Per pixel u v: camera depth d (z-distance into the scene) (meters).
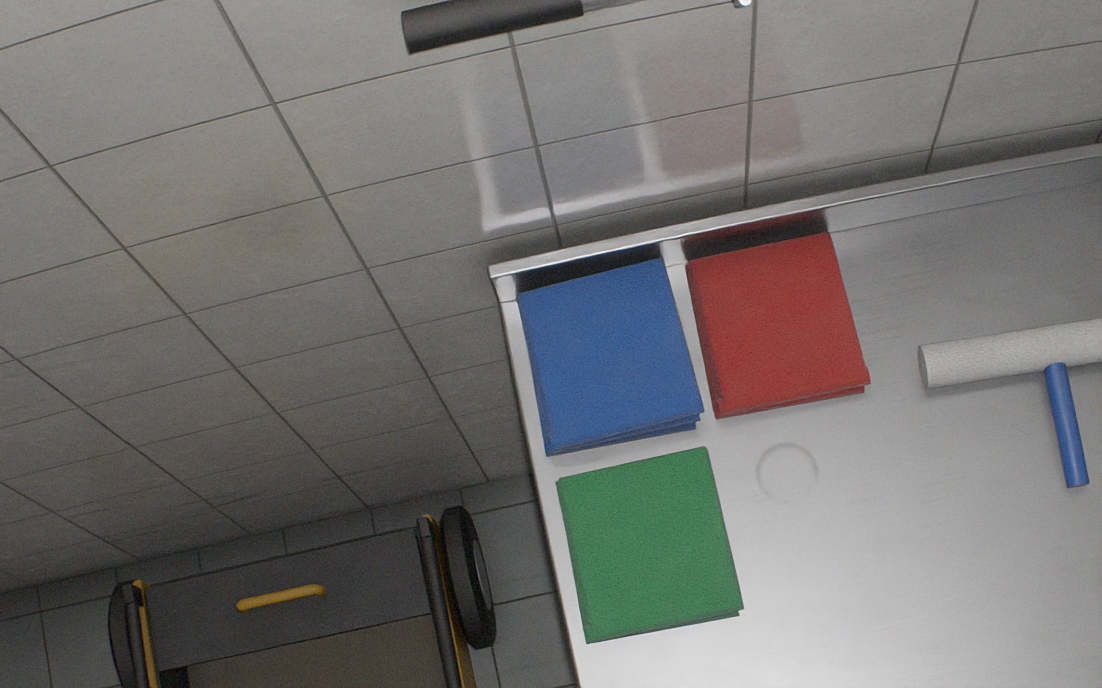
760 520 1.721
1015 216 1.789
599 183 1.604
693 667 1.691
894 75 1.501
